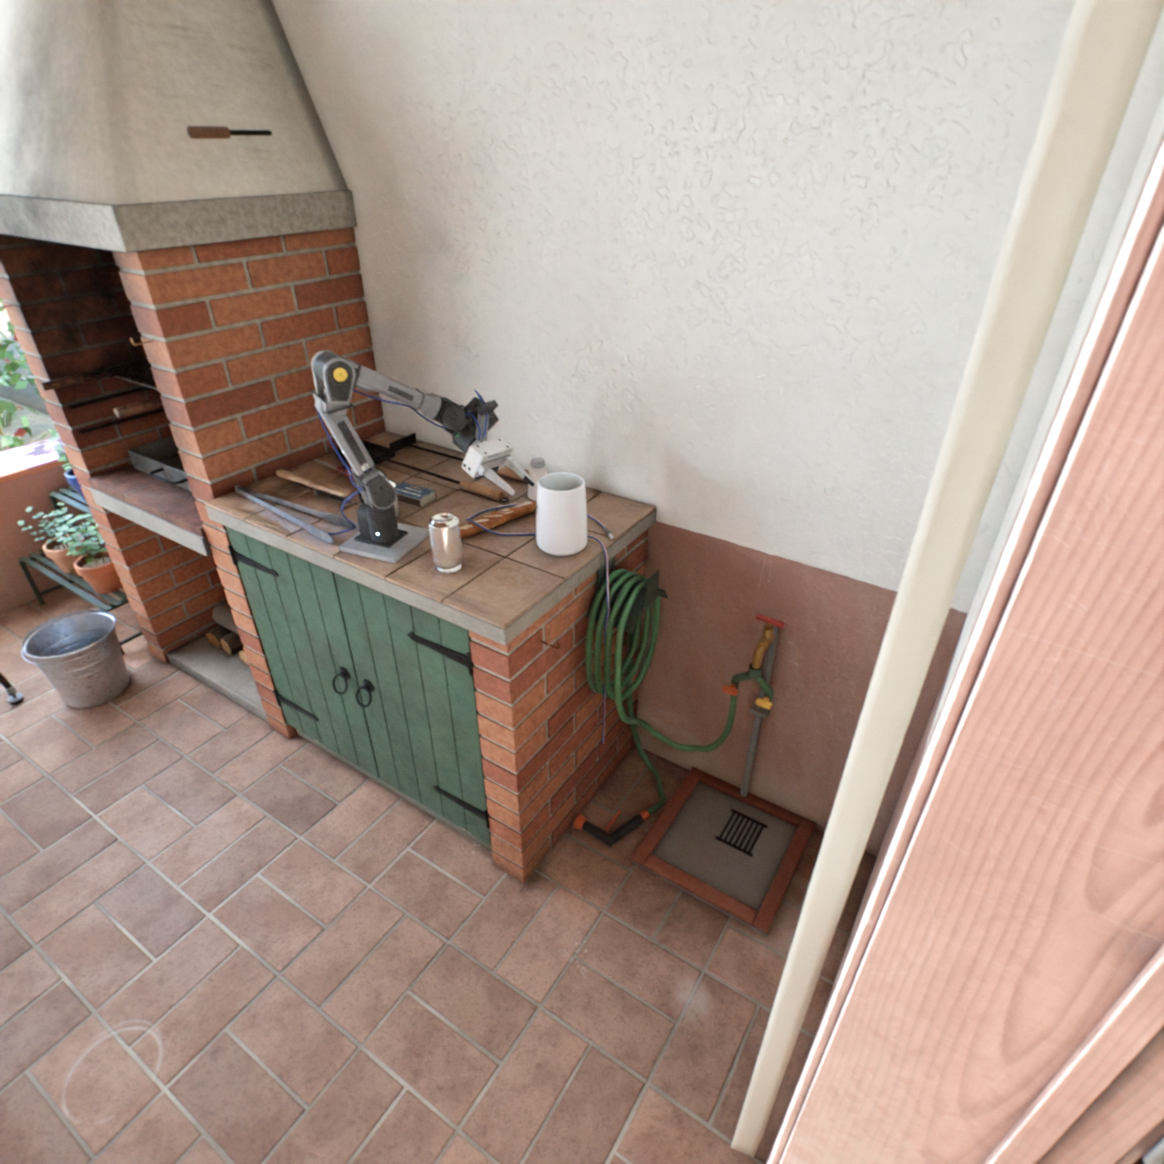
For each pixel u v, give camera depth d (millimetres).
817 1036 834
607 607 1670
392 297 2014
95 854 1973
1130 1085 596
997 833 554
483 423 1614
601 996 1656
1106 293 374
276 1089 1491
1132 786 478
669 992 1665
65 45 1537
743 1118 1295
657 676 2133
